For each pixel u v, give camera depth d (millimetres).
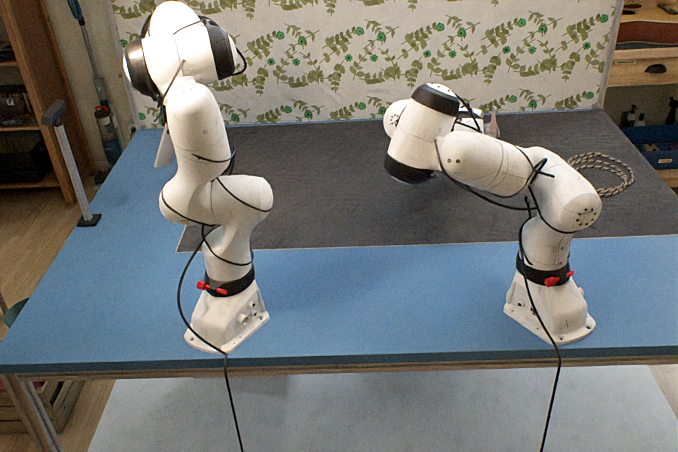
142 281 1698
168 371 1491
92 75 3695
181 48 1167
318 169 2170
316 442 1934
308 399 2078
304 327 1509
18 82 3732
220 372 1480
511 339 1435
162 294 1646
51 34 3496
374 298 1583
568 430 1917
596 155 2129
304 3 2257
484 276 1631
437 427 1954
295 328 1508
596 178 2011
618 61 2920
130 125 3823
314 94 2452
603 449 1854
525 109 2471
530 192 1348
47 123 1714
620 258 1660
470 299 1559
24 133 3702
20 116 3473
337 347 1446
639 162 2075
